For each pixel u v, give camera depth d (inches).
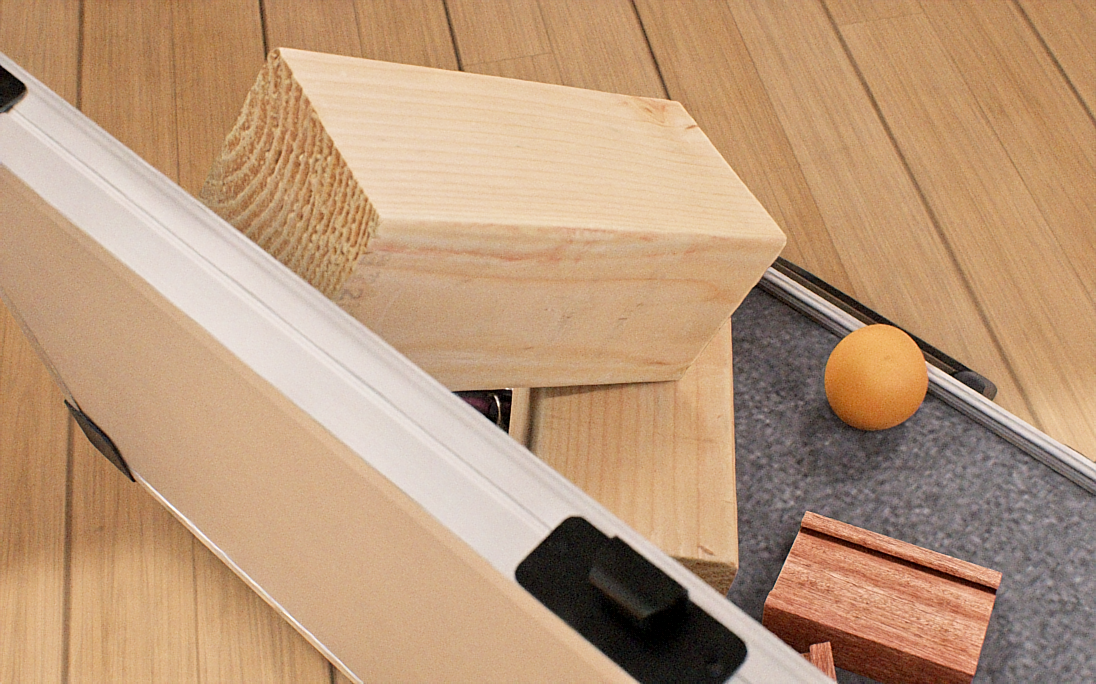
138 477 29.02
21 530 31.86
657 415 25.83
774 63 40.74
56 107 19.72
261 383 16.89
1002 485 29.01
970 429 29.91
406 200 19.72
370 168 19.84
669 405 26.02
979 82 39.86
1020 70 40.10
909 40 41.12
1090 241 35.92
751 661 14.05
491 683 18.68
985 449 29.58
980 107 39.21
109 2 43.89
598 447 25.17
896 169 37.84
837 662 26.53
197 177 38.80
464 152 21.36
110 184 18.82
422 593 18.16
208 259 17.86
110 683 29.40
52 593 30.80
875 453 29.64
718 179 24.89
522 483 15.49
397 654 21.92
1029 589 27.51
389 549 17.89
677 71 40.71
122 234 18.23
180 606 30.47
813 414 30.34
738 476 29.43
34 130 19.57
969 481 29.11
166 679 29.40
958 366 32.48
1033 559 27.91
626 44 41.56
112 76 41.65
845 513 28.75
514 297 21.88
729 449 25.65
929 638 25.97
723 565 24.22
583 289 22.64
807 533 27.93
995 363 33.62
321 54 21.26
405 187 19.94
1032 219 36.49
